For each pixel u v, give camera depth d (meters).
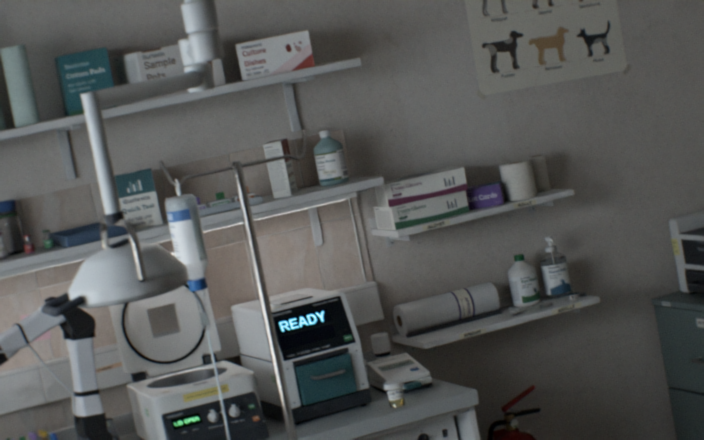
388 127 5.373
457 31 5.445
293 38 5.037
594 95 5.608
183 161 5.160
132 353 4.926
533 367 5.550
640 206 5.670
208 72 3.237
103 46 5.073
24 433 5.004
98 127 2.853
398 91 5.382
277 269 5.254
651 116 5.679
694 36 5.729
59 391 5.000
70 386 5.011
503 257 5.509
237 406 4.689
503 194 5.393
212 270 5.187
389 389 4.773
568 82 5.576
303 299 4.909
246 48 5.030
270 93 5.246
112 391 5.090
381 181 5.100
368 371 5.091
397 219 5.209
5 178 4.984
